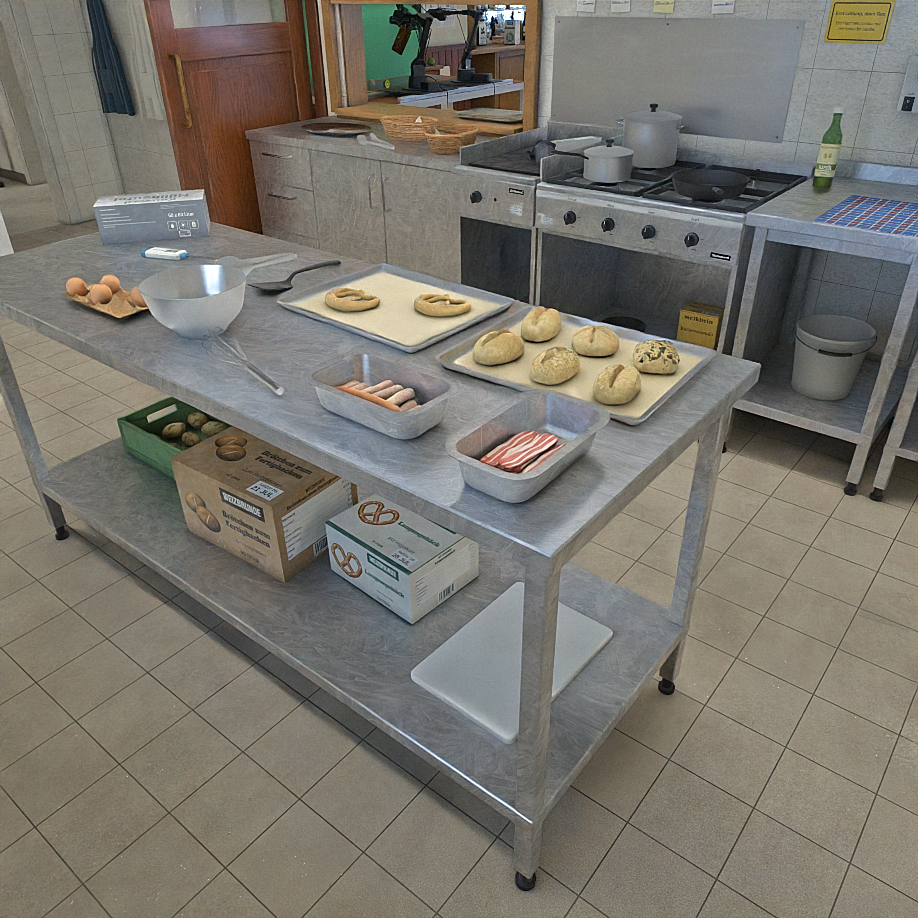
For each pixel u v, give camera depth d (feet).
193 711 6.346
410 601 5.907
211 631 7.123
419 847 5.328
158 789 5.738
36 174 22.918
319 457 4.165
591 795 5.647
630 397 4.458
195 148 12.806
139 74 16.938
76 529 8.480
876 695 6.391
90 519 7.338
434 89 16.591
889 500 8.737
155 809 5.599
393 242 11.888
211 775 5.833
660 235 8.812
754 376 4.921
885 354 7.946
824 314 9.317
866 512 8.549
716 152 10.290
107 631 7.141
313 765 5.895
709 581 7.615
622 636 5.915
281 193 13.042
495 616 6.030
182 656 6.864
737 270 8.525
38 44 17.362
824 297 10.206
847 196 8.599
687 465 9.415
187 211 7.416
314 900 5.031
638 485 3.900
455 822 5.482
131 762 5.939
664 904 4.979
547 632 3.844
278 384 4.664
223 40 12.617
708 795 5.635
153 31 11.674
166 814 5.564
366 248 12.316
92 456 8.267
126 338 5.451
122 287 6.362
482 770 4.933
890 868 5.159
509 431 4.093
